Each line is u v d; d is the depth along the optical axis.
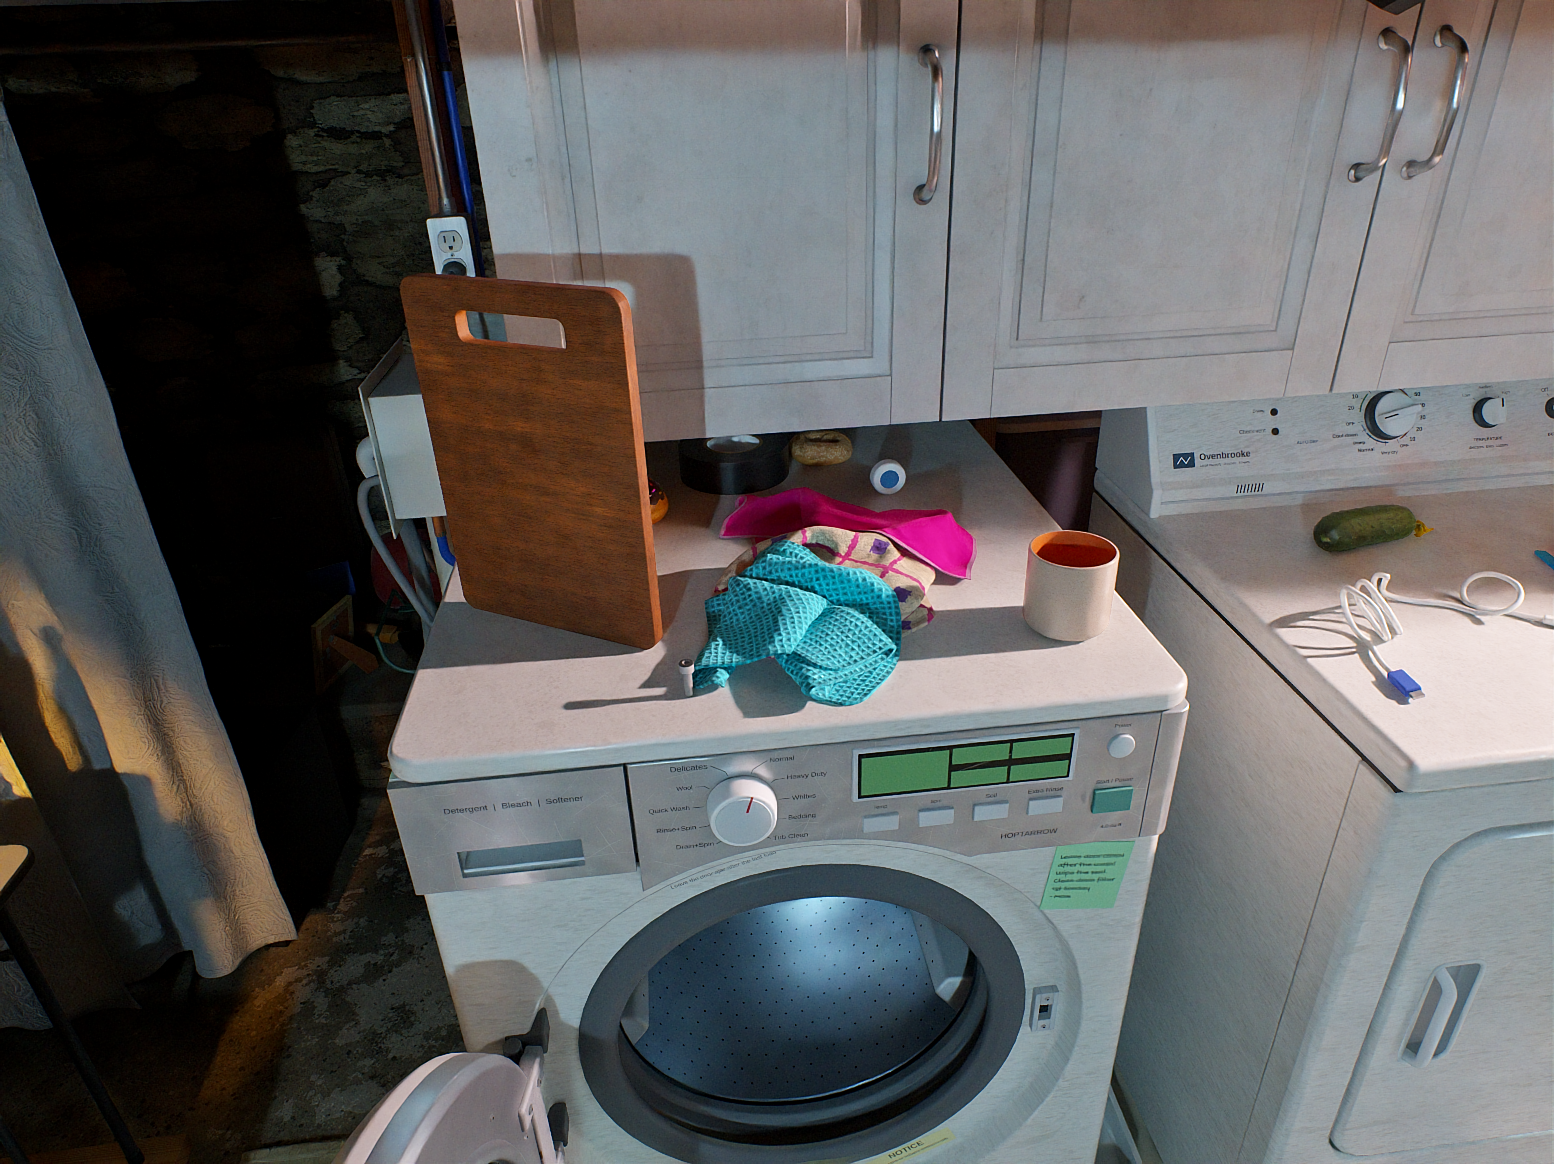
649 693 0.883
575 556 0.931
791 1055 1.357
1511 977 1.062
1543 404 1.390
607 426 0.846
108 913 2.078
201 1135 1.969
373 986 2.270
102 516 1.758
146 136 2.955
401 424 1.458
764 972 1.477
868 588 0.957
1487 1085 1.152
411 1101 0.747
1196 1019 1.343
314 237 3.135
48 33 2.810
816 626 0.922
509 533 0.955
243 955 2.210
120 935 2.110
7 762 1.789
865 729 0.845
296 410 3.379
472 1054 0.860
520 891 0.898
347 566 3.097
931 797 0.891
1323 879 1.040
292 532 3.181
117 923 2.097
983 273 1.101
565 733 0.836
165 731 1.943
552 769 0.829
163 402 3.300
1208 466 1.351
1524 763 0.903
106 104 2.905
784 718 0.844
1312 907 1.061
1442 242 1.152
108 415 1.669
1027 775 0.887
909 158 1.037
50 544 1.700
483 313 1.536
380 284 3.211
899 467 1.229
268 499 3.121
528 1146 0.945
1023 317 1.139
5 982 1.996
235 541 3.163
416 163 3.065
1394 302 1.172
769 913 1.578
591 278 1.064
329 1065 2.097
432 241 1.443
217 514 3.128
